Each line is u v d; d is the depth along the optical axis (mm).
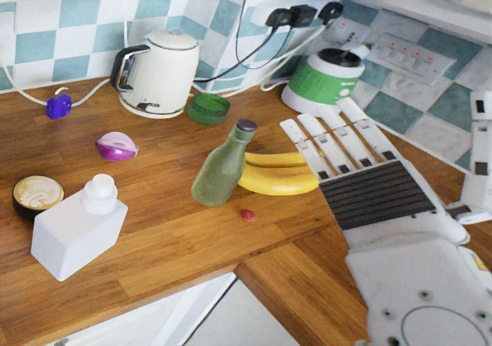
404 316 280
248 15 977
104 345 772
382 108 1022
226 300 758
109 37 1089
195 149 915
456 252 305
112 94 1090
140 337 832
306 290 639
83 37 1056
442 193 838
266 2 957
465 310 262
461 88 876
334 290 642
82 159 867
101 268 653
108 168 848
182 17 1139
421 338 268
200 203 780
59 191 720
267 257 686
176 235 714
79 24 1024
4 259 657
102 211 605
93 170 841
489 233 756
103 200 593
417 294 283
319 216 769
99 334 715
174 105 983
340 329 590
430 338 265
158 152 900
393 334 278
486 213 325
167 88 945
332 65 965
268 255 690
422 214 347
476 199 332
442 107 913
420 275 289
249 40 1039
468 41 852
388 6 709
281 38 1084
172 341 919
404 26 945
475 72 851
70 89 1100
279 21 944
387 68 994
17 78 1062
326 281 654
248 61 1096
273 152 921
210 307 793
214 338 814
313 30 1116
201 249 693
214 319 801
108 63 1150
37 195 709
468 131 881
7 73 987
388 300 292
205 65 1099
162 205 771
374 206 374
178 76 926
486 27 600
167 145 922
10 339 555
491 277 300
